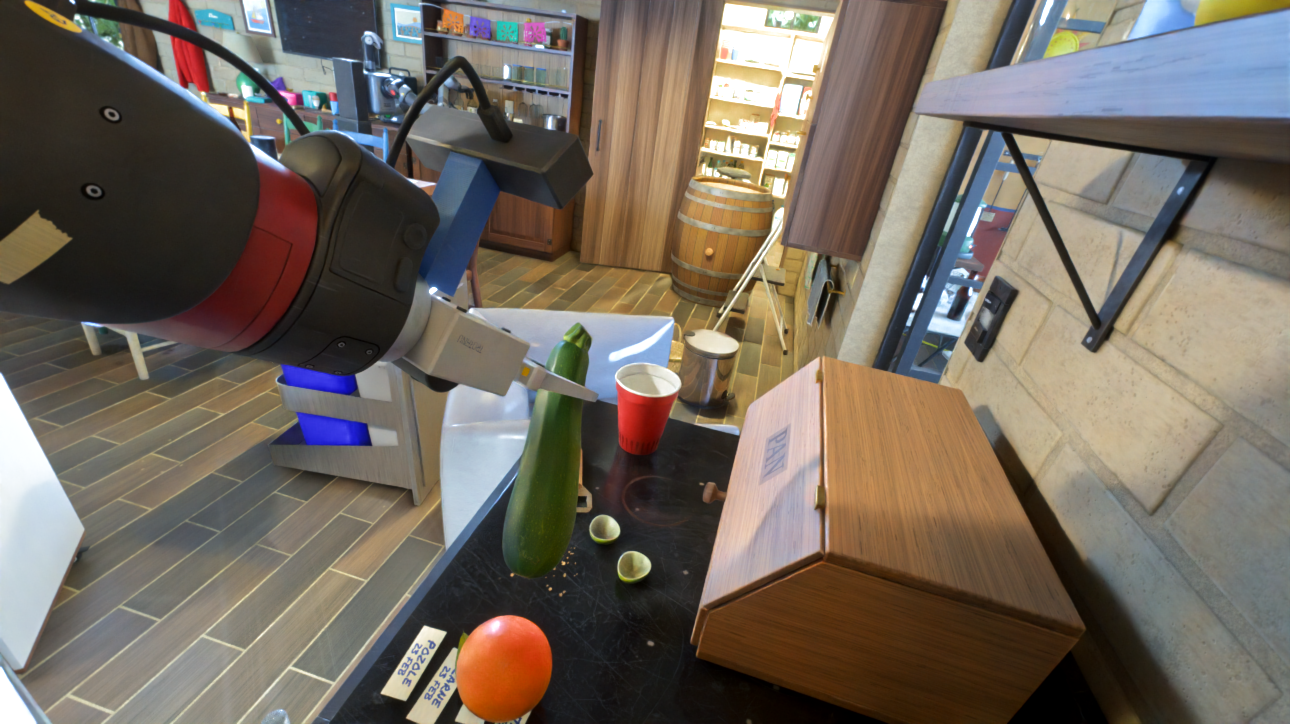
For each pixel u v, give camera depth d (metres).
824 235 1.928
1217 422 0.403
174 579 1.520
